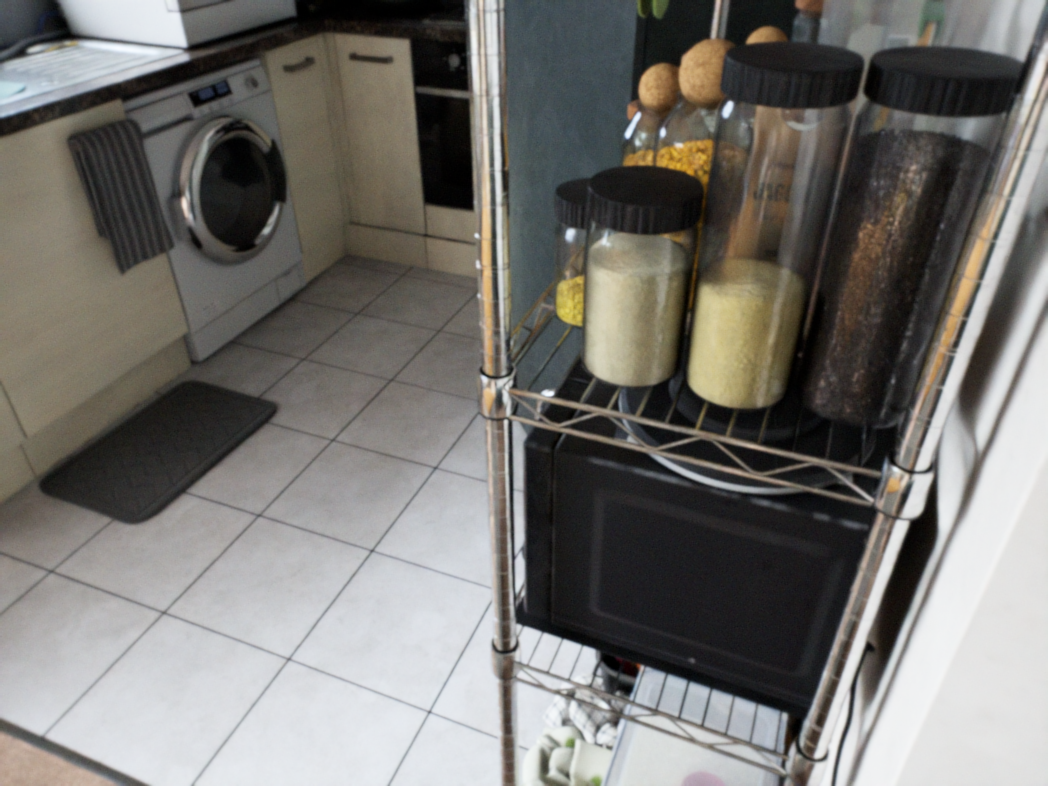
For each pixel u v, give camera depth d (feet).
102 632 5.819
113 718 5.257
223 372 8.615
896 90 1.578
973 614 1.708
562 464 2.431
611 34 4.468
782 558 2.284
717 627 2.535
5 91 6.616
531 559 2.723
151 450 7.472
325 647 5.693
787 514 2.211
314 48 9.321
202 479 7.184
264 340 9.158
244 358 8.844
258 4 8.661
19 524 6.733
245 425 7.780
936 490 2.336
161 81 7.336
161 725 5.211
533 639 5.739
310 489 7.066
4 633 5.823
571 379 2.737
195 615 5.936
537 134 5.816
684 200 1.851
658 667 2.777
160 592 6.117
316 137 9.695
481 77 1.717
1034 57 1.352
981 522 1.773
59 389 7.093
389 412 8.005
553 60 5.279
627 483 2.372
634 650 2.835
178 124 7.737
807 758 2.502
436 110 9.406
